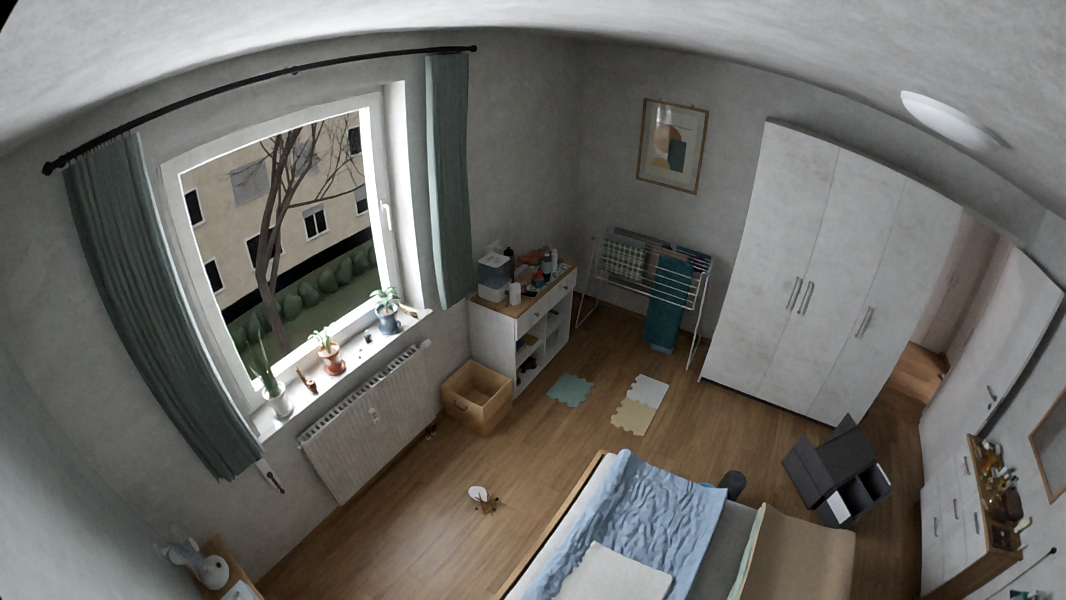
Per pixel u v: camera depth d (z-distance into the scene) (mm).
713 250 3203
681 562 1459
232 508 1395
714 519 1595
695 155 2883
